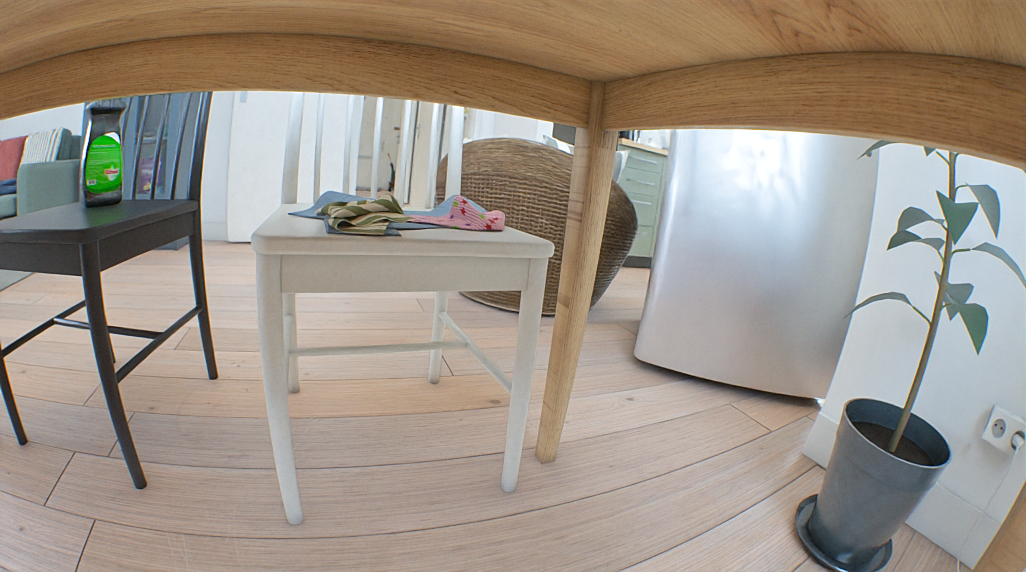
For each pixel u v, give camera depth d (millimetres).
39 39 225
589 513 679
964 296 439
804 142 952
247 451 696
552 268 1644
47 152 1461
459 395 1057
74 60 328
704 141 1090
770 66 346
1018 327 328
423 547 568
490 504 685
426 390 1060
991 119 130
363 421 882
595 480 773
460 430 905
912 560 404
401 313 1599
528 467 801
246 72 458
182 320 744
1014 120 106
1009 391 333
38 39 224
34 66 288
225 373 954
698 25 328
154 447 612
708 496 720
